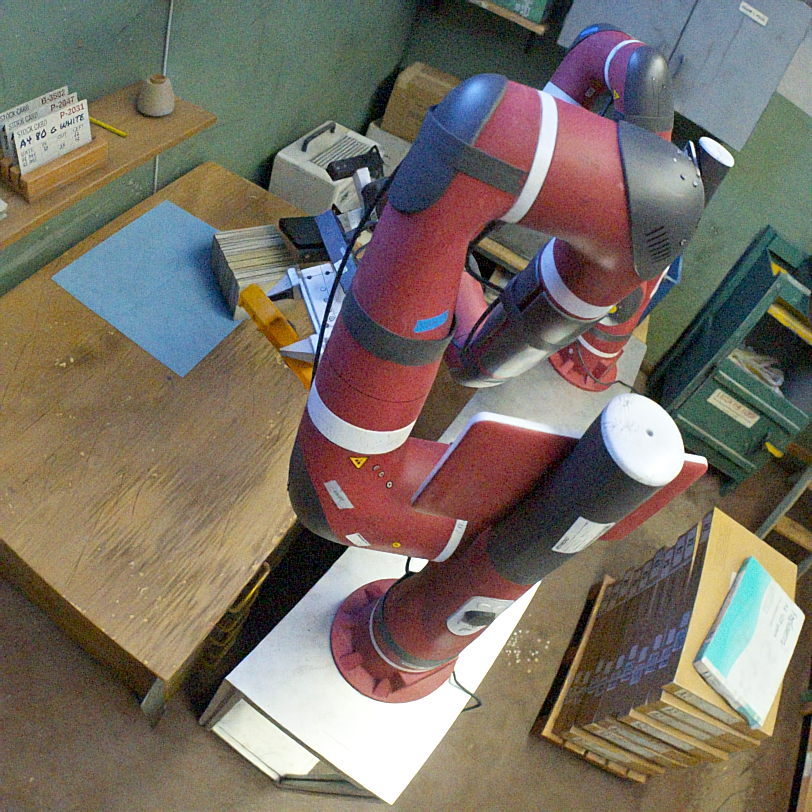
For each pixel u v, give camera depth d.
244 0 1.395
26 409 1.011
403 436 0.560
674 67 1.736
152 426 1.051
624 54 0.782
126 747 1.298
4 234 0.840
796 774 1.317
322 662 0.788
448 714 0.752
